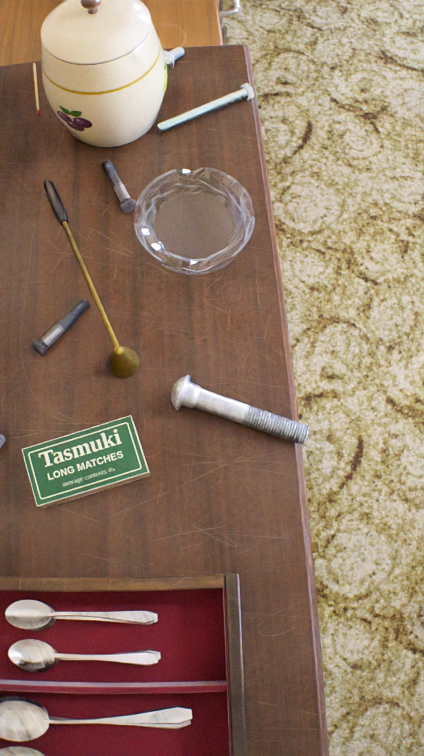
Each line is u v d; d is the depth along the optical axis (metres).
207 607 0.568
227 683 0.517
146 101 0.657
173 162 0.719
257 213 0.700
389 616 1.440
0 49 0.928
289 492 0.612
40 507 0.598
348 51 1.932
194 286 0.674
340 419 1.579
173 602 0.569
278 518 0.605
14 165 0.719
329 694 1.388
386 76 1.902
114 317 0.663
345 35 1.954
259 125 0.741
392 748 1.346
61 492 0.591
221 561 0.593
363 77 1.898
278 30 1.956
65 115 0.659
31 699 0.531
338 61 1.917
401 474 1.540
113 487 0.613
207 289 0.673
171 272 0.678
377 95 1.877
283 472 0.618
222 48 0.773
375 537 1.496
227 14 0.959
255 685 0.559
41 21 0.946
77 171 0.716
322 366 1.619
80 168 0.717
